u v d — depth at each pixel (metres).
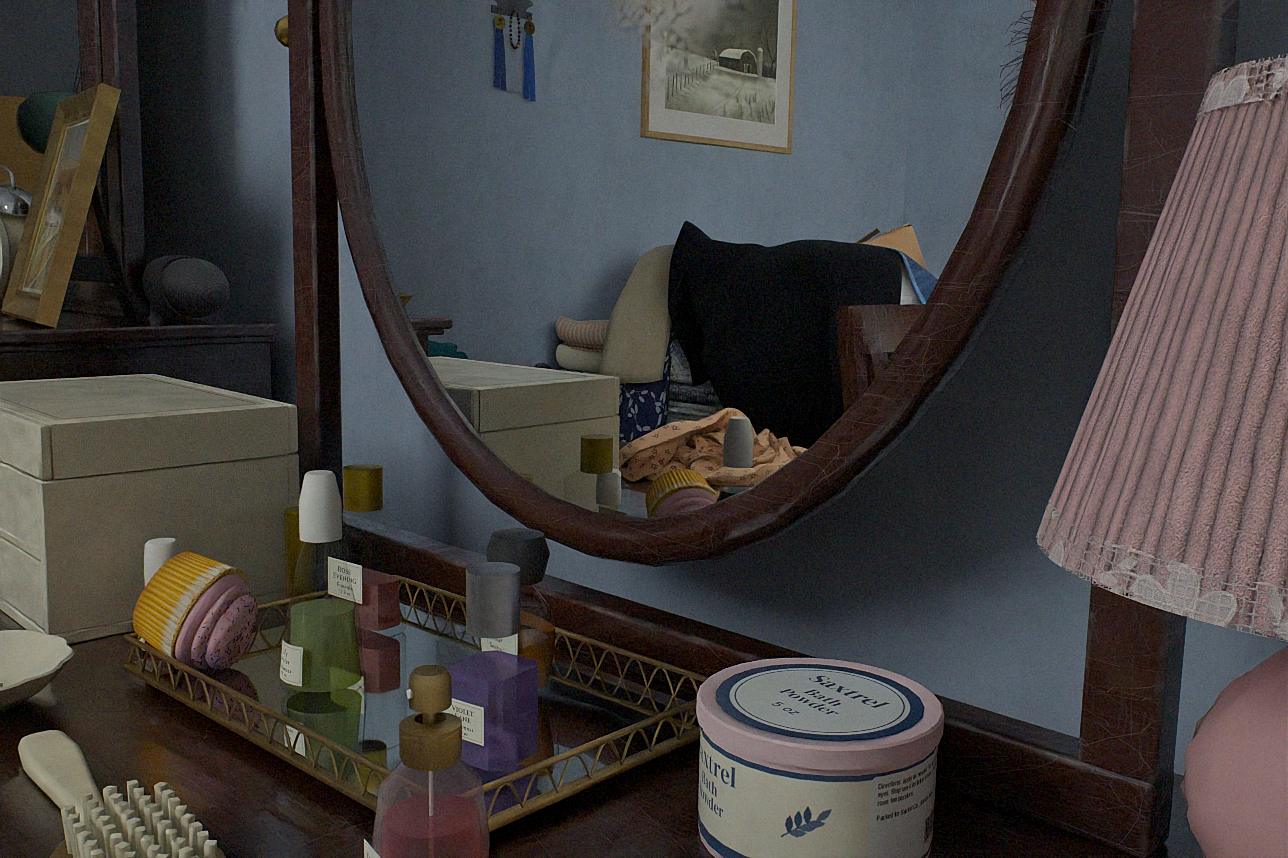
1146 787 0.495
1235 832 0.340
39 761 0.551
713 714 0.488
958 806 0.546
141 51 1.402
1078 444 0.359
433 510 1.063
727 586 0.822
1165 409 0.314
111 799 0.473
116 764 0.572
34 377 1.039
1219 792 0.346
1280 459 0.285
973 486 0.681
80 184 1.044
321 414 0.948
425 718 0.435
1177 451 0.307
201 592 0.649
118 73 1.160
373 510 0.729
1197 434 0.302
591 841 0.507
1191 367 0.311
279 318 1.227
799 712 0.493
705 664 0.666
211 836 0.504
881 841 0.468
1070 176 0.625
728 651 0.654
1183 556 0.299
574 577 0.935
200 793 0.544
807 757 0.459
